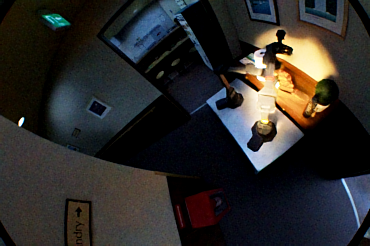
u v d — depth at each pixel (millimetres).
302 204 743
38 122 1290
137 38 4344
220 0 883
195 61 3356
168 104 1935
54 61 848
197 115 2308
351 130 332
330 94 361
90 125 1789
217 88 2322
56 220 217
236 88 1133
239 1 728
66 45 802
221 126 1887
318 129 742
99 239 306
